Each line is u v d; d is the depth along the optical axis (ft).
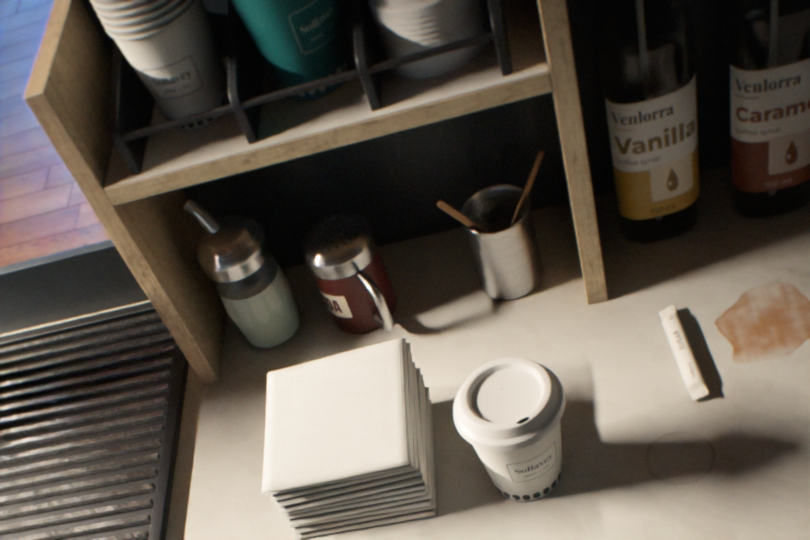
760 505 2.539
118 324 3.610
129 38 2.515
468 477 2.849
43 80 2.539
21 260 9.503
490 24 2.627
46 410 3.469
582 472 2.747
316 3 2.468
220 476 3.125
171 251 3.135
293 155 2.648
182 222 3.263
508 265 3.051
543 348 3.026
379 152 3.186
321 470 2.680
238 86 2.557
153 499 3.127
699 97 3.024
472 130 3.120
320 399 2.803
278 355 3.343
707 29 2.853
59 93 2.587
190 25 2.535
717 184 3.184
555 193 3.307
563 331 3.040
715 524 2.547
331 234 3.072
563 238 3.253
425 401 2.922
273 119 2.680
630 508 2.643
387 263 3.433
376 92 2.532
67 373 3.557
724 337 2.854
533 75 2.462
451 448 2.922
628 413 2.808
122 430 3.337
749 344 2.814
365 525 2.842
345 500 2.757
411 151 3.182
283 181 3.276
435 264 3.361
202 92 2.670
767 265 2.950
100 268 3.578
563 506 2.706
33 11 12.337
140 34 2.502
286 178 3.267
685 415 2.750
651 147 2.831
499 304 3.177
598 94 3.018
